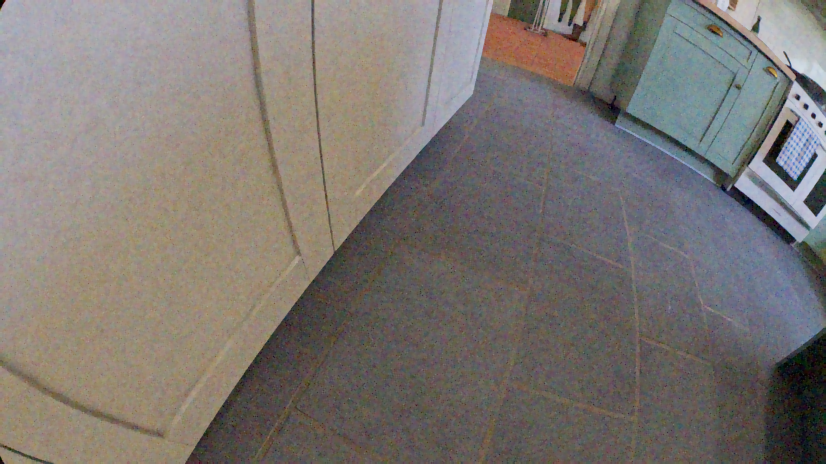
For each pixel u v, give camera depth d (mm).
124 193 134
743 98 848
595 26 1473
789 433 272
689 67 955
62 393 83
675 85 1058
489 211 741
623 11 1287
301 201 347
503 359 483
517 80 1612
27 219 62
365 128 444
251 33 182
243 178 249
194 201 201
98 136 101
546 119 1240
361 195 511
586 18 4731
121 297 146
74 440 80
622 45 1444
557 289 600
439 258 619
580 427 400
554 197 826
